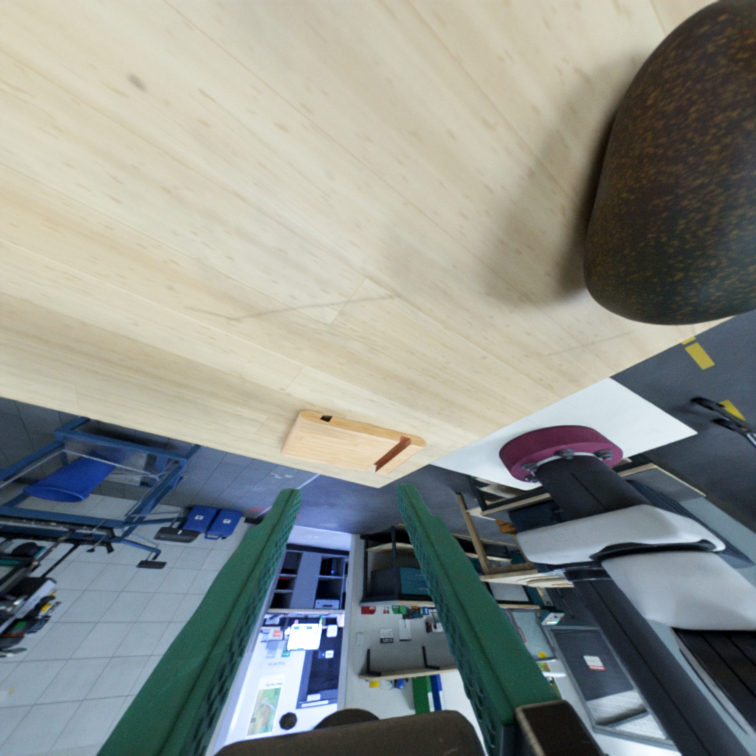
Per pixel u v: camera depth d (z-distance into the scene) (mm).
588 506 287
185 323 142
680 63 62
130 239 111
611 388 305
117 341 151
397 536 3459
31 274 122
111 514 2239
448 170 94
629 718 3228
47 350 156
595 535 262
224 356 160
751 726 161
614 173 79
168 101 81
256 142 88
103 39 73
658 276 76
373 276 123
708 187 63
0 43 73
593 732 2890
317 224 107
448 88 80
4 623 832
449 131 86
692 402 1334
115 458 1486
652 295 82
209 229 108
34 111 83
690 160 64
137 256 116
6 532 1249
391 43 73
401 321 141
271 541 88
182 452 1723
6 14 70
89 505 2211
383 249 114
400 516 2792
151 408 199
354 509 2613
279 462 268
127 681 1627
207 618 60
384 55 75
